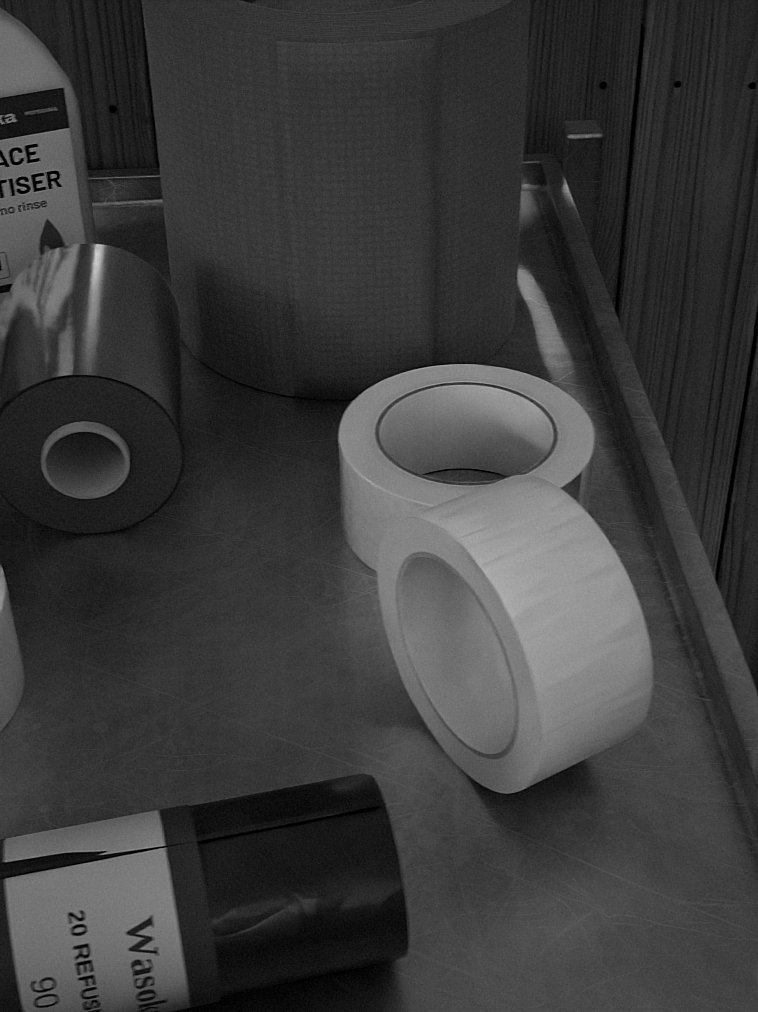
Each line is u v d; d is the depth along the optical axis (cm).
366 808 48.7
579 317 85.3
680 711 60.8
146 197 97.3
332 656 63.5
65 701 61.6
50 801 57.3
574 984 50.7
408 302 75.5
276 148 70.9
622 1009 50.0
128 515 69.7
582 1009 50.0
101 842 47.7
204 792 57.6
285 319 76.4
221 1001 50.3
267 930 47.1
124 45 97.3
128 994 46.6
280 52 67.9
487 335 80.8
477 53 70.4
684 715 60.6
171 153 75.8
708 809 56.7
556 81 100.6
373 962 49.2
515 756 54.0
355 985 50.8
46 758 59.1
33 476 67.8
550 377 80.5
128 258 74.5
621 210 106.6
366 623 65.2
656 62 100.3
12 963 45.6
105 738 59.9
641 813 56.6
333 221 72.6
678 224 107.5
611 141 103.4
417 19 69.2
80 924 46.0
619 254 108.9
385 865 47.9
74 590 67.1
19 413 65.8
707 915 52.9
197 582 67.4
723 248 108.9
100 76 98.4
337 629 64.9
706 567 65.1
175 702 61.5
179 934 46.5
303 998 50.4
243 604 66.2
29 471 67.7
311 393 78.6
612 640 52.2
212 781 58.1
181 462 68.3
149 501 69.4
